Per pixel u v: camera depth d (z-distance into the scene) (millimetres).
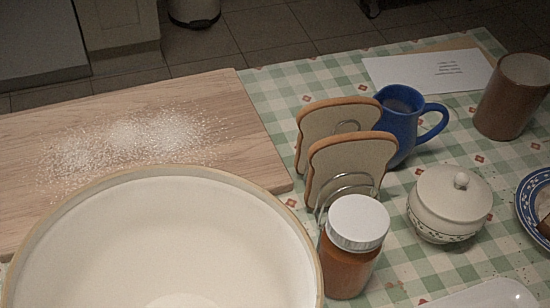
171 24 2215
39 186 657
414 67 822
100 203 508
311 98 781
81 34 1841
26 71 1833
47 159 683
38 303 468
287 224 486
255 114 733
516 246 633
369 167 597
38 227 466
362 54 843
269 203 493
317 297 428
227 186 512
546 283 604
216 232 554
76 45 1809
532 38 2169
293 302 485
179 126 718
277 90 791
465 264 617
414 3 2321
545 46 2137
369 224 500
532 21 2231
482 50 851
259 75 811
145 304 572
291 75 811
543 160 714
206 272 571
